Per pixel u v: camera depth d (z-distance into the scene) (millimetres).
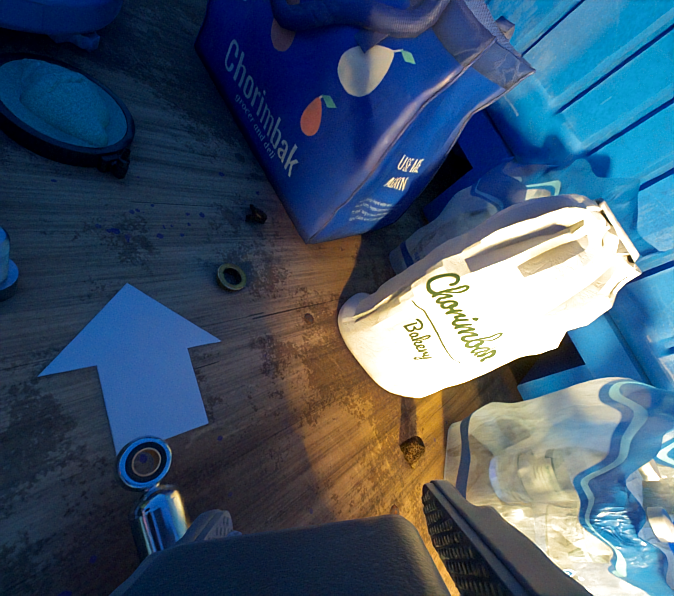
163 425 274
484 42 324
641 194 534
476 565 90
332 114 396
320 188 433
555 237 318
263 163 486
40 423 228
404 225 722
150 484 215
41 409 231
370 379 455
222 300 359
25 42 337
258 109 461
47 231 279
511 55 410
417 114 360
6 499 205
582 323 348
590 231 331
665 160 513
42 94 288
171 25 496
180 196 380
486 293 337
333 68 374
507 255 327
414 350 410
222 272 358
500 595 77
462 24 332
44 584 200
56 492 219
